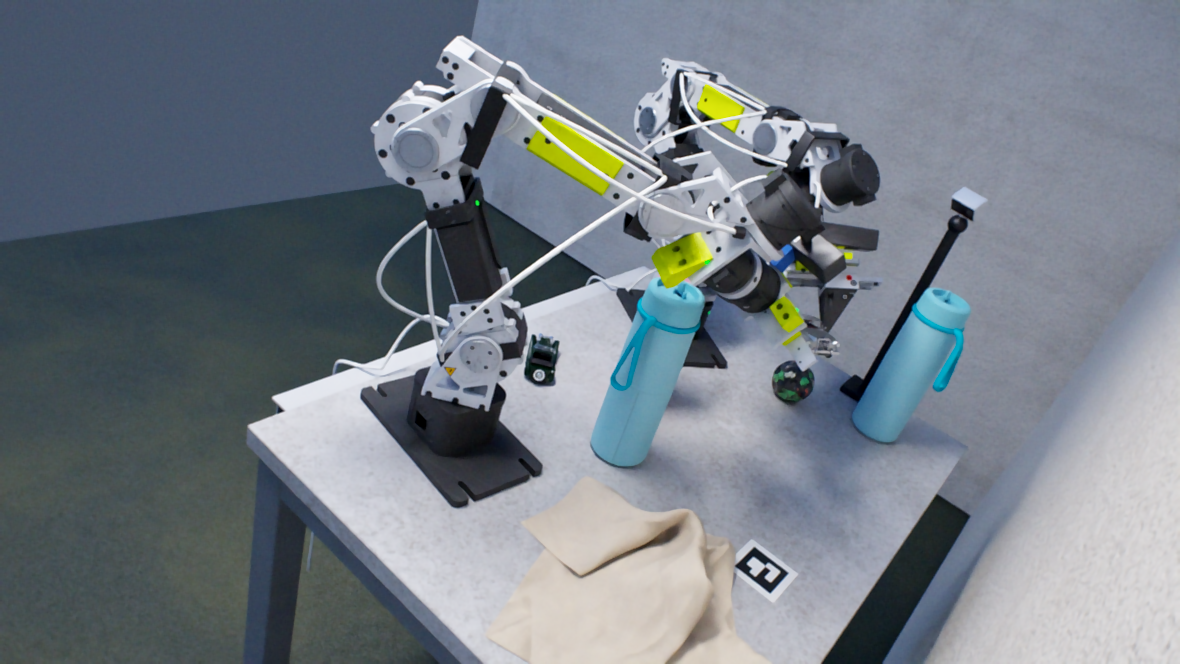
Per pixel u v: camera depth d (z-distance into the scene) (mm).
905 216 2429
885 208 2460
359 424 920
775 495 1027
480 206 815
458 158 739
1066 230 2174
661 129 1229
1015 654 590
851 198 1010
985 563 1201
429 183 753
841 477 1101
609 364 1176
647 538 841
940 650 1027
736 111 1103
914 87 2318
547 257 663
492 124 707
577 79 3049
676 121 1215
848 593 913
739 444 1099
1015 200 2232
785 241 777
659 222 753
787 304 837
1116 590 450
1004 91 2179
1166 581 380
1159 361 866
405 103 716
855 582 932
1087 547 597
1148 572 416
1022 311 2296
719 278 779
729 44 2634
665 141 1226
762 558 921
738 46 2617
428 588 758
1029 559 823
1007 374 2366
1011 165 2216
